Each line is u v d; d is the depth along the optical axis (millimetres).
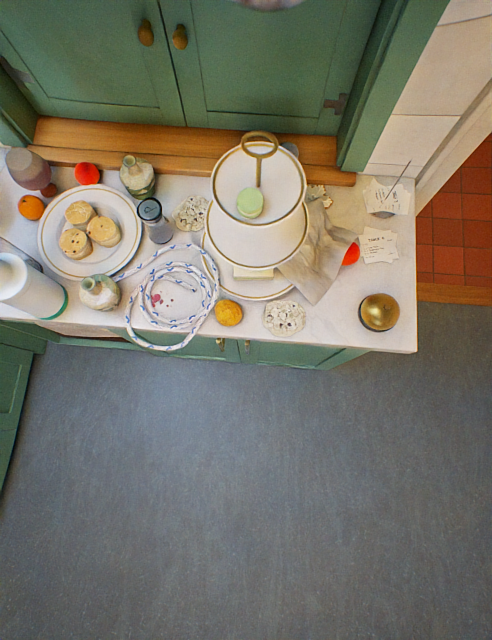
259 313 866
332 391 1806
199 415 1788
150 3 681
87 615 1620
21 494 1722
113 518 1694
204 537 1672
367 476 1720
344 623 1600
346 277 883
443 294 1906
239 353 1463
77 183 946
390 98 699
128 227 902
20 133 915
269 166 638
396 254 891
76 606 1628
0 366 1553
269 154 548
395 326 855
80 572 1651
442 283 1919
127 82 837
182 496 1711
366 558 1647
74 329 1348
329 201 917
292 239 743
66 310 873
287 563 1646
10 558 1671
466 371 1819
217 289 839
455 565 1643
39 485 1729
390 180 937
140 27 694
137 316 868
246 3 337
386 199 906
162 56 765
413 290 874
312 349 1227
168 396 1810
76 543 1675
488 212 2004
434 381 1811
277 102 853
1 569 1665
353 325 857
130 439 1768
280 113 884
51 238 898
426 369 1824
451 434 1756
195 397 1807
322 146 936
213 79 808
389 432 1761
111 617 1616
